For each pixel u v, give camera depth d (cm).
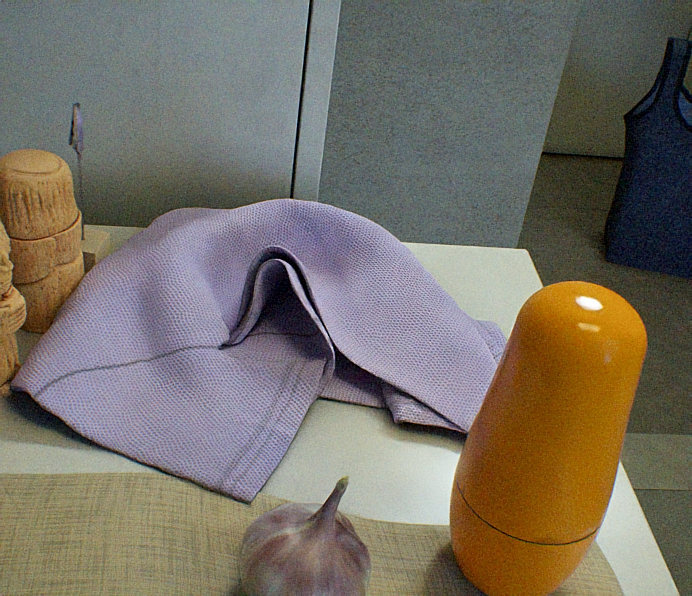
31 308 53.7
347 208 138.9
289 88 63.6
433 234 142.8
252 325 54.0
